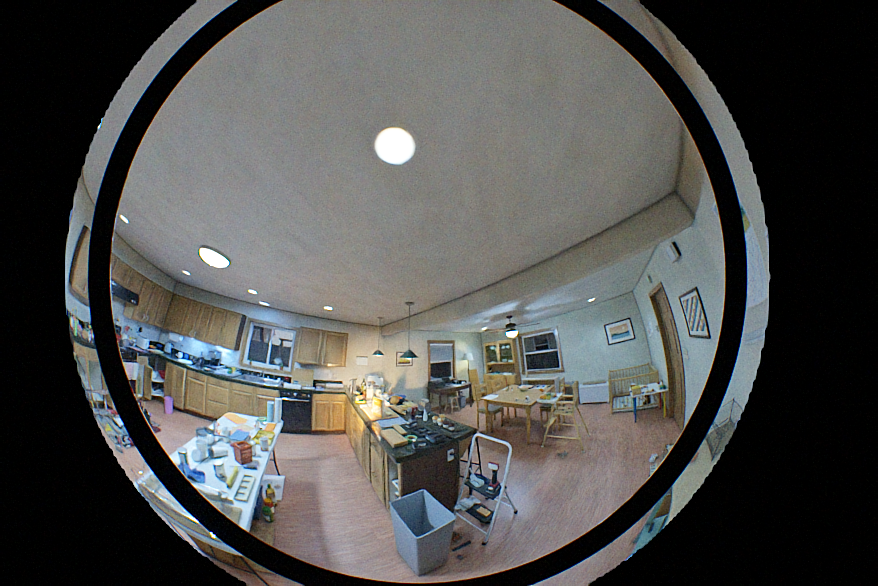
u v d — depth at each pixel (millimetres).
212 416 1165
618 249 723
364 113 399
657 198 442
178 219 565
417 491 727
